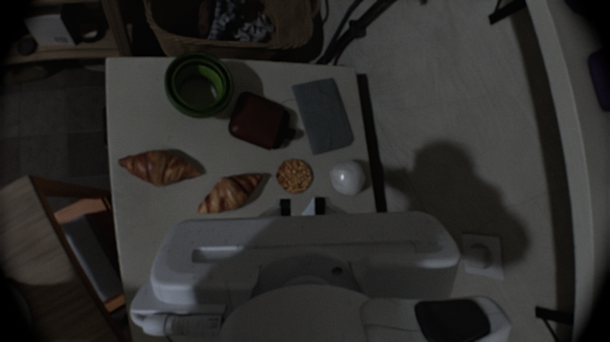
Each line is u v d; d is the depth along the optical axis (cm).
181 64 48.2
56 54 88.7
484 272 51.8
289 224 20.4
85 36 90.8
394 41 69.6
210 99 55.9
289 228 19.9
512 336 47.3
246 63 59.8
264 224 20.5
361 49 82.1
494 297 50.9
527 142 43.8
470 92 52.6
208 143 54.7
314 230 19.6
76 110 114.7
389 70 72.5
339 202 65.0
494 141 49.2
